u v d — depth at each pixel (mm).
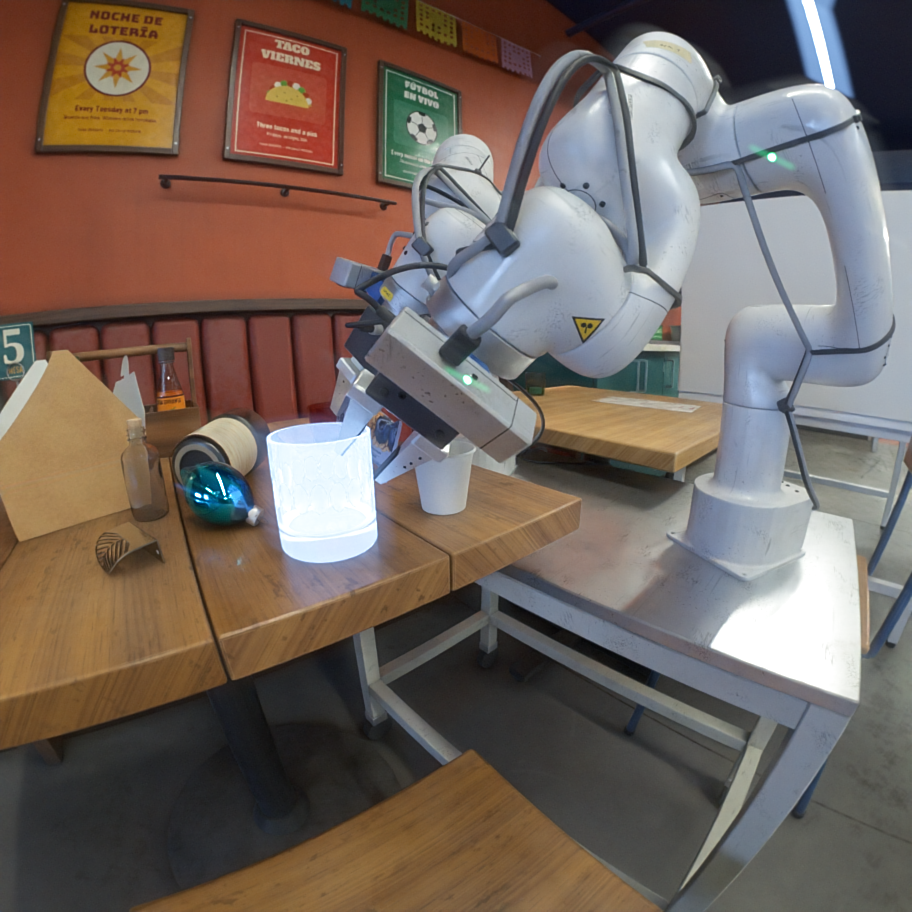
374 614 274
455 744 856
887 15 1175
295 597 251
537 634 973
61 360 293
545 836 303
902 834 391
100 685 162
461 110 1698
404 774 771
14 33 591
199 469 333
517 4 1790
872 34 1388
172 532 333
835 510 1977
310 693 1001
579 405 1040
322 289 1502
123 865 452
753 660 258
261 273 1343
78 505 331
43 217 850
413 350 186
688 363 1387
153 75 922
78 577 244
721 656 273
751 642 277
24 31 610
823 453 3197
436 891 253
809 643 261
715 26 1875
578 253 197
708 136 259
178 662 190
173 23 895
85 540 302
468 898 247
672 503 580
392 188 1595
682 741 795
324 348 1463
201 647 199
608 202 228
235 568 281
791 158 216
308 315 1414
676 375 2390
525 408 217
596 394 1266
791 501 373
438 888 256
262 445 487
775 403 359
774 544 371
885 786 508
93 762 654
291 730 849
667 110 211
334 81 1314
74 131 828
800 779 220
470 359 207
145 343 1079
